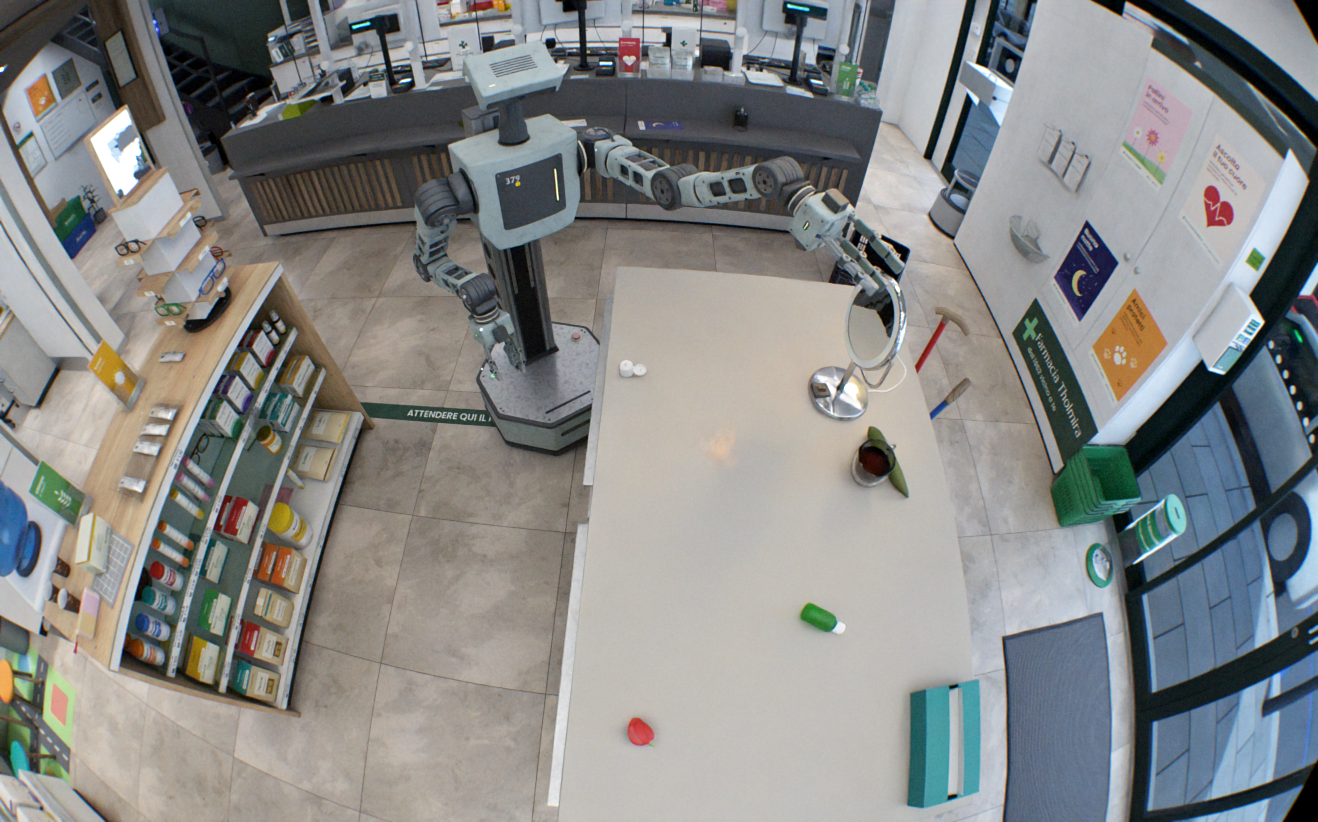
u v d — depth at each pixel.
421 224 1.192
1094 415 1.594
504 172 1.131
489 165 1.103
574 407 1.866
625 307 1.255
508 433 1.937
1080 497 1.569
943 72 3.042
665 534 0.924
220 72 3.807
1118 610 1.418
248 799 1.158
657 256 2.744
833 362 1.148
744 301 1.264
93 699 1.217
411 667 1.560
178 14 3.018
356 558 1.794
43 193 2.985
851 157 2.132
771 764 0.670
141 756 1.132
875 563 0.866
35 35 1.137
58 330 2.040
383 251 2.875
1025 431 2.039
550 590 1.739
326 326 2.524
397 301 2.603
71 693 1.187
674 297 1.273
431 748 1.391
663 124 2.248
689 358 1.159
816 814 0.604
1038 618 1.500
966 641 0.751
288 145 2.418
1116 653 1.298
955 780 0.555
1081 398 1.693
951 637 0.761
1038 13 1.415
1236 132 0.470
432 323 2.495
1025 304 2.152
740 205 2.674
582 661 0.792
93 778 0.953
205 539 1.137
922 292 2.605
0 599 1.010
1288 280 0.473
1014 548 1.701
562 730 0.757
